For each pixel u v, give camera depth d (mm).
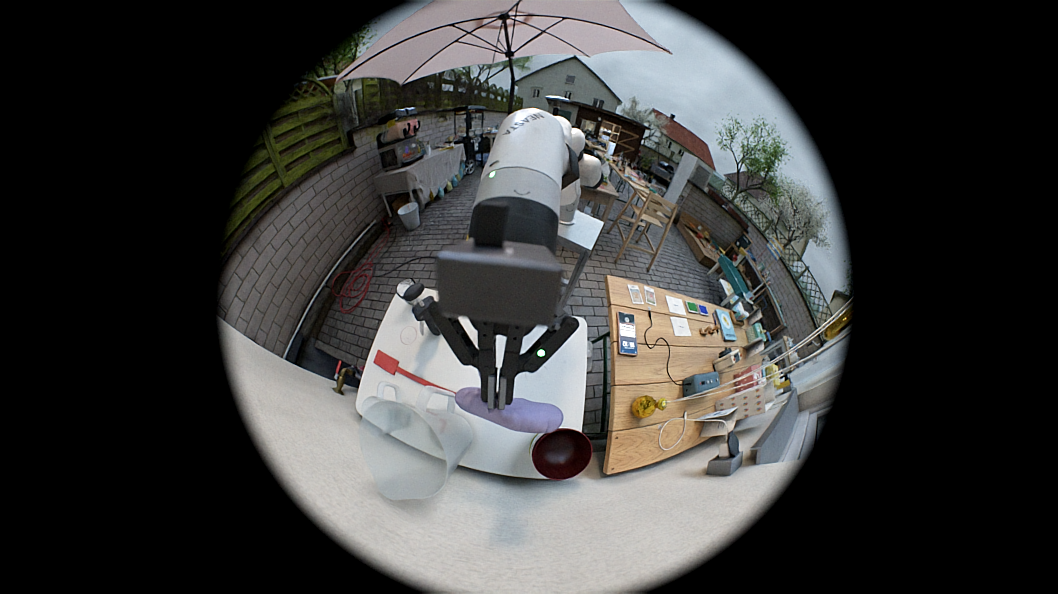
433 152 1899
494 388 137
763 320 1747
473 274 54
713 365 461
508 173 111
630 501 143
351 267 1345
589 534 74
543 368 459
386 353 400
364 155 1060
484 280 55
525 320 62
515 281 56
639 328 539
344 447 105
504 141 116
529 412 181
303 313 754
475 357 139
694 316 604
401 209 1675
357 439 163
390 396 333
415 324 473
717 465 105
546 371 455
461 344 133
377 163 1356
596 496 193
